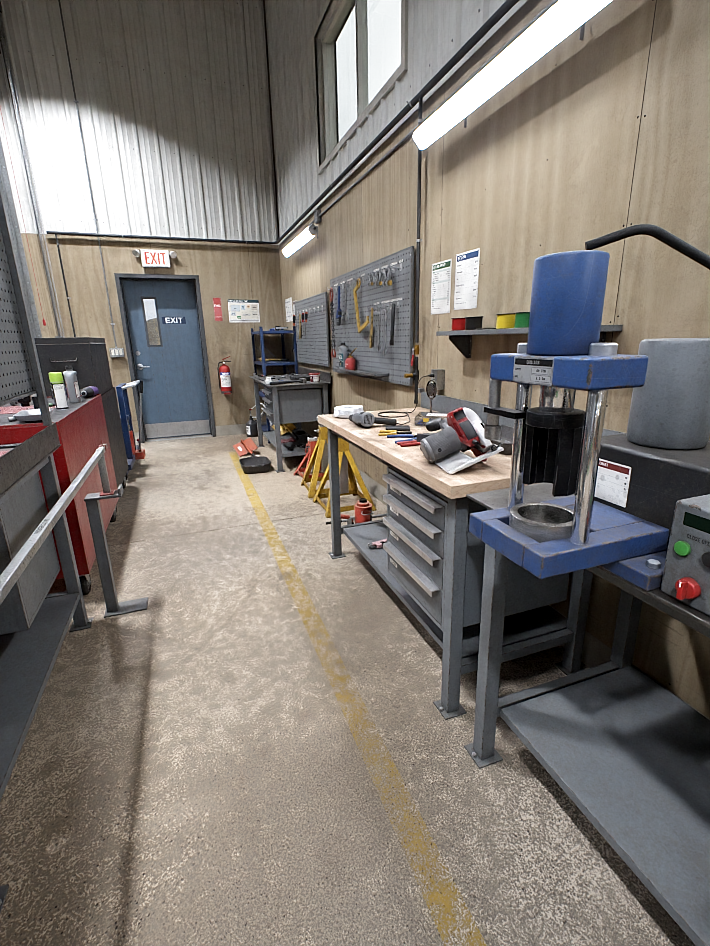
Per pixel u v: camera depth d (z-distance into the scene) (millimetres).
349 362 3889
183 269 6050
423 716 1690
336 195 4047
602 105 1568
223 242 6130
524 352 884
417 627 2207
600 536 851
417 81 2657
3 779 1274
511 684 1835
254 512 3728
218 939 1077
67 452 2315
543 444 901
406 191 2884
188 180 5835
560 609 2036
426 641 2105
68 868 1229
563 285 741
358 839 1282
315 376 4756
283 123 5465
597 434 761
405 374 2909
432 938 1070
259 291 6438
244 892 1166
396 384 3346
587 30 1589
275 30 5336
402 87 2821
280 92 5385
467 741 1583
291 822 1331
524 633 1841
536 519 962
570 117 1693
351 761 1518
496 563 1308
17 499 1753
